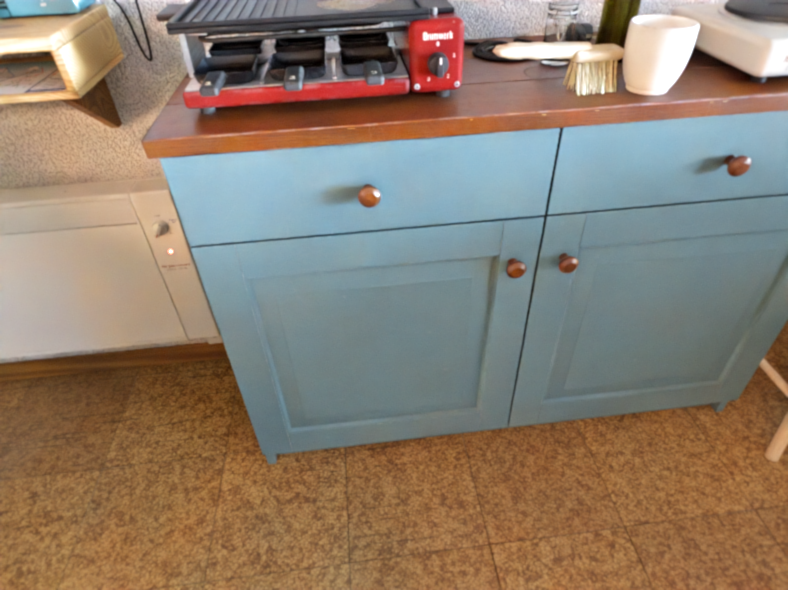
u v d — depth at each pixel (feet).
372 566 3.485
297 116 2.429
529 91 2.600
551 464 4.038
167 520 3.779
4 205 3.498
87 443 4.322
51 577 3.495
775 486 3.839
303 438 3.832
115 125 3.435
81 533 3.723
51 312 4.108
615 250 3.048
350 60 2.640
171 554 3.587
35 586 3.453
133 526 3.752
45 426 4.470
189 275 4.033
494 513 3.744
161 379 4.851
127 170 3.750
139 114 3.511
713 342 3.671
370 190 2.476
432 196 2.649
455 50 2.386
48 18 2.779
